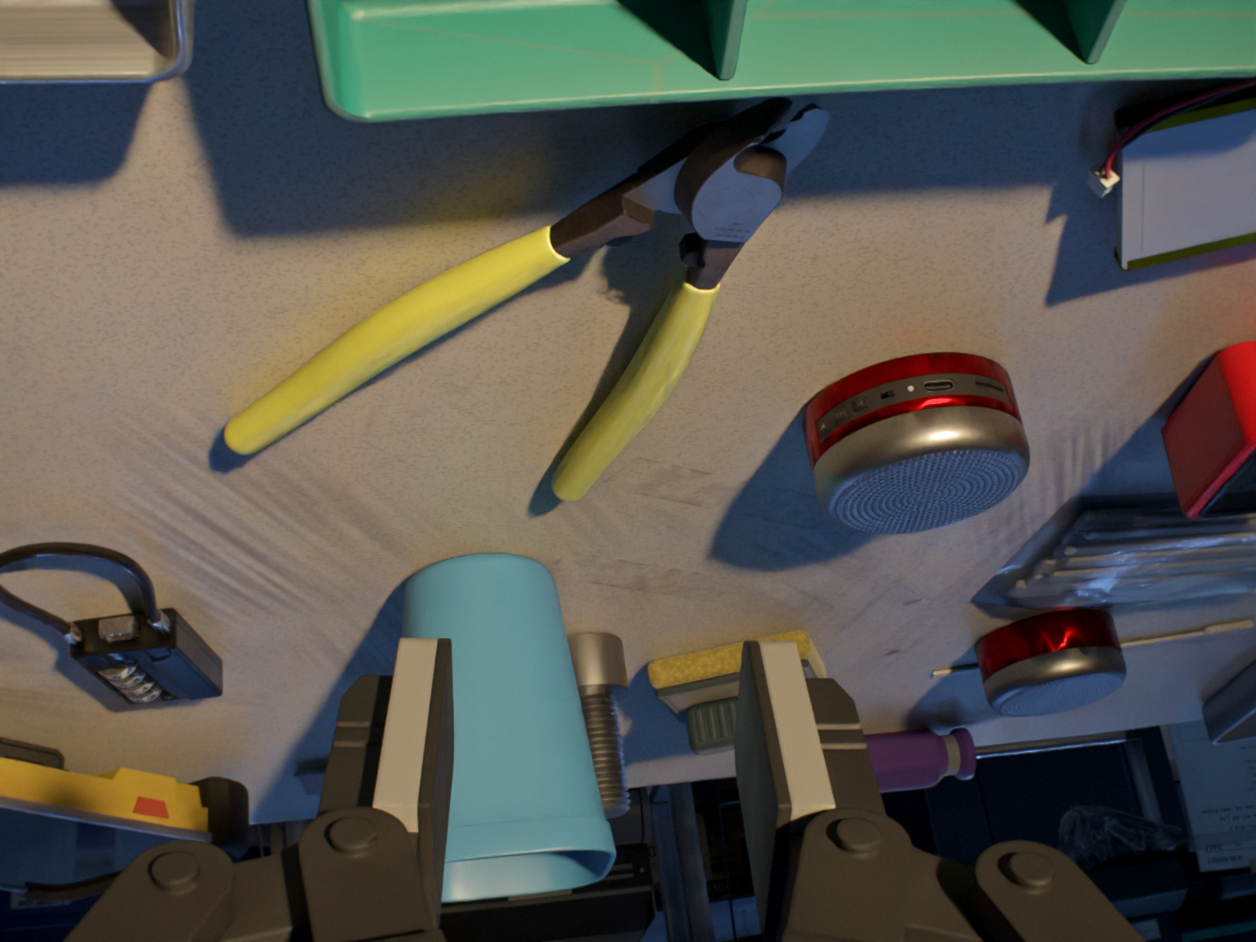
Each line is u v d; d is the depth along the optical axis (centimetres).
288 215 31.1
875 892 15.8
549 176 31.2
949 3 26.5
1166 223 33.9
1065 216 35.1
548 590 48.0
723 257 32.0
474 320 35.8
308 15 22.3
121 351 34.8
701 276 32.7
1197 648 69.8
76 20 23.9
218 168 29.4
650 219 30.7
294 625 51.7
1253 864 233.9
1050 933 15.3
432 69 25.0
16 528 42.2
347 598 50.1
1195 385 43.5
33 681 53.4
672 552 50.3
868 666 64.8
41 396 36.1
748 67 25.4
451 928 236.0
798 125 28.7
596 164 31.0
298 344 35.6
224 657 53.6
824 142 31.4
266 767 66.6
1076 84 30.6
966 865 16.9
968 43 26.1
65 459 39.0
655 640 57.9
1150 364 42.6
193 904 15.2
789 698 19.1
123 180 29.3
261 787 69.4
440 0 25.5
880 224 34.4
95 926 14.8
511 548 48.2
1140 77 26.2
